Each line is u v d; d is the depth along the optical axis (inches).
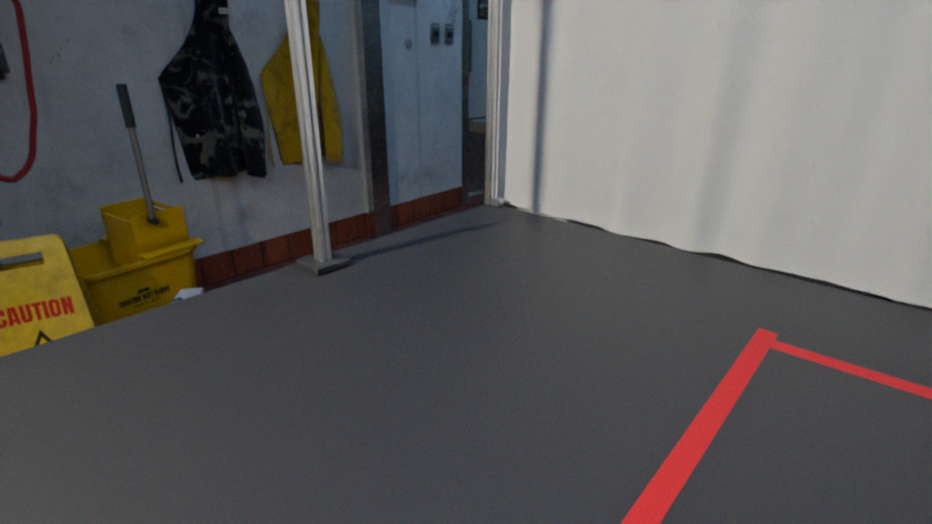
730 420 18.63
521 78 40.40
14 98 73.25
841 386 20.53
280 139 105.06
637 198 35.96
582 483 15.90
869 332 24.48
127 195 87.03
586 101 36.96
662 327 24.86
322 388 20.31
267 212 107.18
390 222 129.30
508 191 44.46
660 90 33.02
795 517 14.77
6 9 70.35
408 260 32.65
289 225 111.87
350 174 120.62
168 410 19.04
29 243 55.90
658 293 28.33
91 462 16.64
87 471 16.29
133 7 81.02
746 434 17.95
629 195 36.16
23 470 16.32
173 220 76.77
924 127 25.21
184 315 25.83
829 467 16.54
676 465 16.58
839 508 15.06
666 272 31.01
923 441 17.66
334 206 119.51
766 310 26.52
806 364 21.97
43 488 15.65
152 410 19.04
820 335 24.21
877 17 25.24
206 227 98.43
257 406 19.27
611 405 19.39
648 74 33.07
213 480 15.96
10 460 16.71
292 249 113.61
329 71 105.88
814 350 22.99
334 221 120.28
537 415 18.85
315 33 100.81
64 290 57.78
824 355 22.62
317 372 21.31
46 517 14.69
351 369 21.52
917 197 26.05
